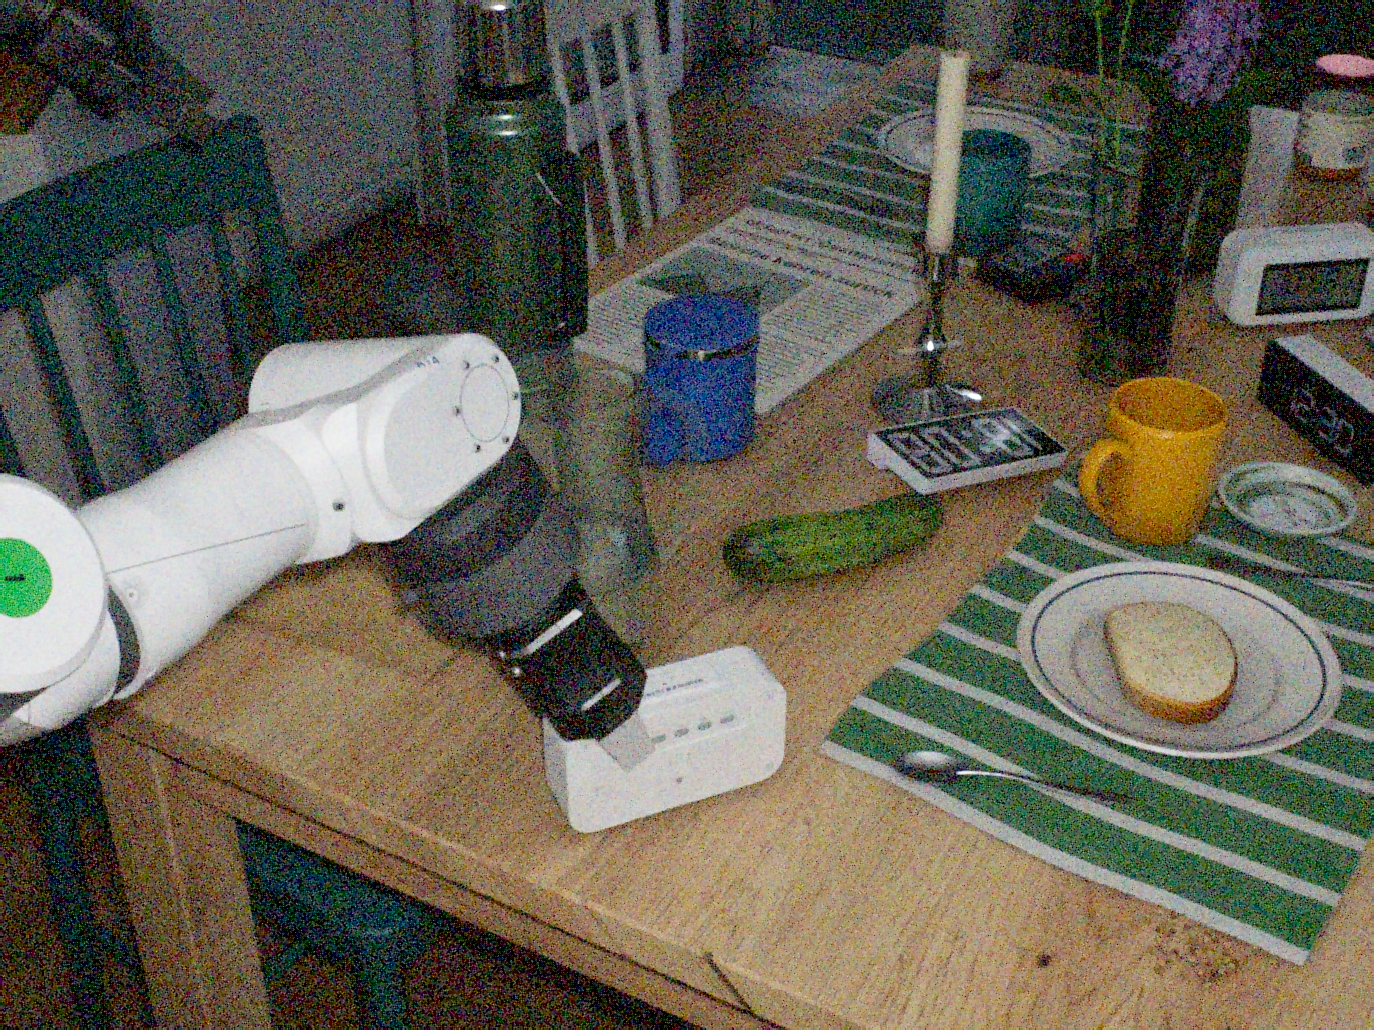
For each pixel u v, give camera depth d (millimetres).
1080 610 1186
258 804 1180
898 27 4543
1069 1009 926
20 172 1912
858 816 1045
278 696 1134
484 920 1113
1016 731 1106
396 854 1055
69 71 1162
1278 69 3106
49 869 1663
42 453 2098
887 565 1258
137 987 1913
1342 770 1077
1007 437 1353
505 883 1015
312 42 3296
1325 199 1792
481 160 1297
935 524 1266
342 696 1135
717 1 4327
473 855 1019
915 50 2157
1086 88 2051
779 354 1504
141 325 2307
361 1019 1879
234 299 1660
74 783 1568
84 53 1159
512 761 1084
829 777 1073
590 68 2064
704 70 4274
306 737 1101
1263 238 1533
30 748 1567
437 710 1124
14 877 2048
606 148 2108
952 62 1287
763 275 1630
